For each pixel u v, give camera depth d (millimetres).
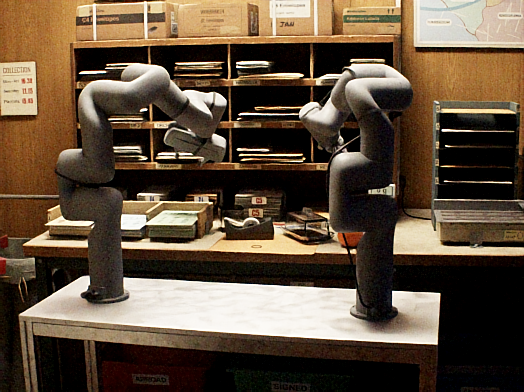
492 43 2842
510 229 2374
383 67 2105
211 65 2709
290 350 1934
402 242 2460
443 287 3035
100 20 2761
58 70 3092
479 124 2661
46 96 3118
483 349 2819
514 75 2860
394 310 2070
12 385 2907
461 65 2881
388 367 2431
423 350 1858
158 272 2757
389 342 1873
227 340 1966
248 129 3016
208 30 2718
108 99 2099
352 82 1985
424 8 2854
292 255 2369
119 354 2990
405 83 2003
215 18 2708
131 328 2017
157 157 2783
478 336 2819
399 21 2650
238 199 2780
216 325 2007
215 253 2400
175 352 2993
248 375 2656
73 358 3078
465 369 2545
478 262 2296
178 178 3086
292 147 2914
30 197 3108
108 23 2758
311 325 1998
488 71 2871
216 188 2935
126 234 2537
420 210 2956
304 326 1991
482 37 2843
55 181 3174
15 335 2889
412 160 2967
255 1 2943
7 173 3198
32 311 2119
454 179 2604
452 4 2838
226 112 2859
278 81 2695
